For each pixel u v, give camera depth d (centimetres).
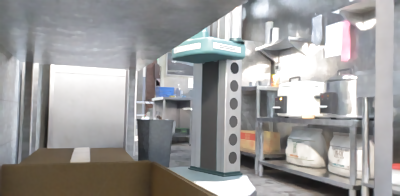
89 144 339.7
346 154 247.9
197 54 165.2
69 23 102.5
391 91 51.7
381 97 52.3
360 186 221.4
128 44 130.4
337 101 244.3
